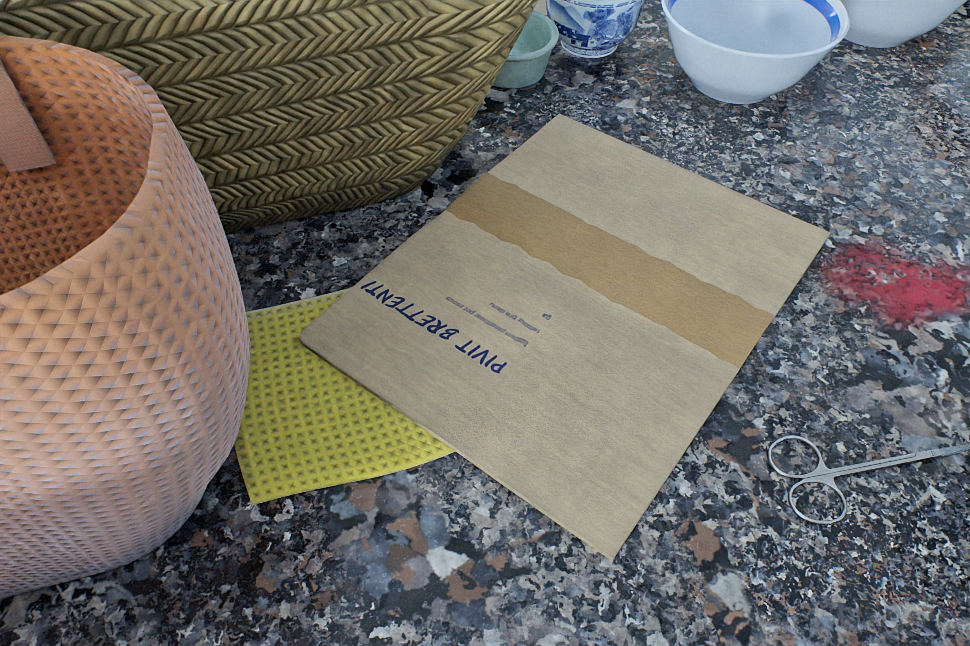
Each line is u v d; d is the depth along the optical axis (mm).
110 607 344
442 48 419
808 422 409
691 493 382
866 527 371
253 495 378
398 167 487
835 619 343
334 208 505
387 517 372
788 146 562
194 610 343
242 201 467
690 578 354
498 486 384
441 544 364
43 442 235
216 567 356
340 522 371
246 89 397
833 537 368
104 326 224
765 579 354
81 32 341
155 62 365
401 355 429
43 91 321
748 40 631
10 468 241
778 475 389
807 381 426
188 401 265
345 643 334
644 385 416
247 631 337
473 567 357
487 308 449
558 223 497
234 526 369
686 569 357
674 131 573
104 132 340
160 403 254
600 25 596
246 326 306
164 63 368
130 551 340
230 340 281
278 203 481
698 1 618
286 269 479
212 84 387
